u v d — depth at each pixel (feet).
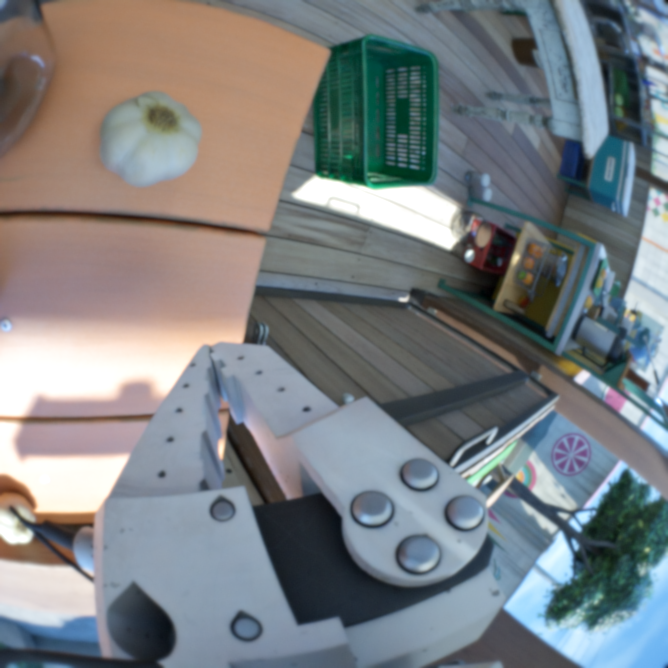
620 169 5.848
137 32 0.274
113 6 0.204
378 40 2.369
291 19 2.510
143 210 0.463
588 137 2.697
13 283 0.356
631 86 4.885
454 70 4.044
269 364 0.297
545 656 0.460
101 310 0.492
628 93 5.127
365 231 4.755
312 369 2.661
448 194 5.377
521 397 3.474
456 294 6.119
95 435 0.577
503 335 4.936
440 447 2.144
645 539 7.843
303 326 3.450
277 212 3.852
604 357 4.013
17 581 0.346
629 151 5.382
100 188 0.398
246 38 0.387
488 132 5.223
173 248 0.527
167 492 0.172
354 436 0.180
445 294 6.716
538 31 1.984
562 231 4.353
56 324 0.442
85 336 0.490
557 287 6.062
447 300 6.375
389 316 4.834
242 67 0.420
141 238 0.484
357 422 0.189
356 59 2.495
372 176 3.920
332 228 4.410
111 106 0.335
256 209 0.583
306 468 0.174
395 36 3.239
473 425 2.555
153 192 0.458
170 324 0.590
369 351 3.370
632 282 15.958
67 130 0.308
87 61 0.254
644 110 4.453
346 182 3.468
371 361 3.156
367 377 2.823
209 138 0.465
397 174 4.057
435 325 5.576
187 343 0.630
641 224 6.627
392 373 3.048
